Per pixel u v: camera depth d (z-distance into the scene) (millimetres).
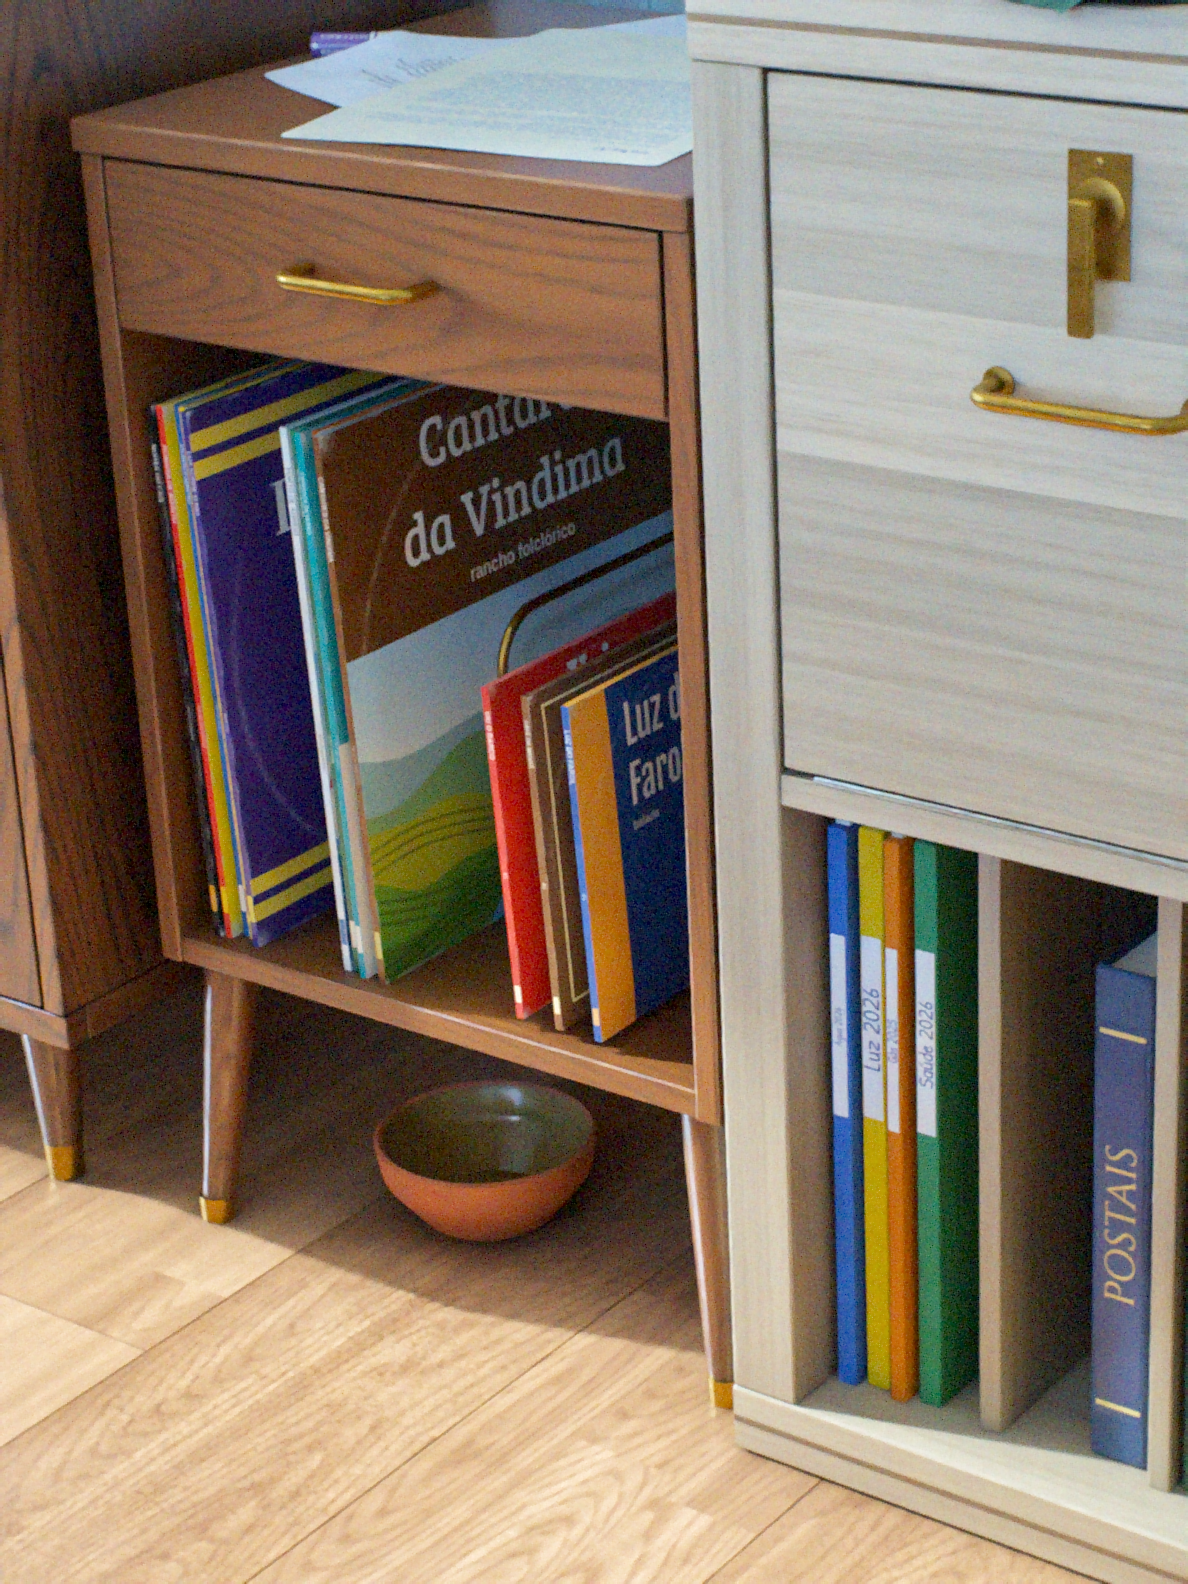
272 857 1982
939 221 1507
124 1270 2036
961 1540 1754
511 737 1828
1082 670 1541
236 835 1978
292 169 1745
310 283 1728
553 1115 2105
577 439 1999
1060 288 1482
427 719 1927
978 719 1584
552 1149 2100
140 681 1948
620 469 2036
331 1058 2273
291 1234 2066
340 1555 1766
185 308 1827
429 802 1939
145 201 1818
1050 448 1512
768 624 1637
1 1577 1763
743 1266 1789
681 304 1632
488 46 1938
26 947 1999
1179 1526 1690
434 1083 2234
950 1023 1718
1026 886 1673
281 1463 1845
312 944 1987
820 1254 1791
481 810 1978
